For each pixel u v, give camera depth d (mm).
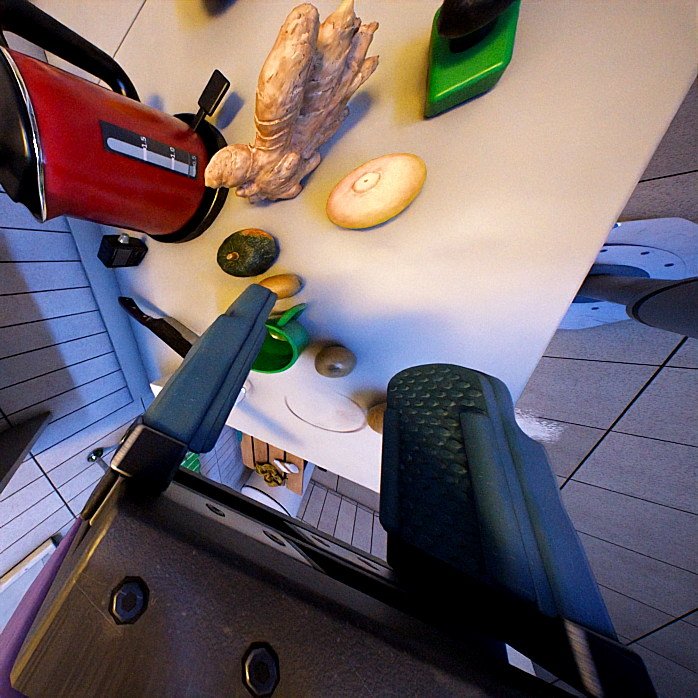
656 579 686
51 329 453
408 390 81
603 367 595
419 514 58
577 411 653
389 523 60
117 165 184
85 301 497
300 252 240
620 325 555
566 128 124
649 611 723
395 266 194
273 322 220
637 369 564
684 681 736
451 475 57
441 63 127
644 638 757
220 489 62
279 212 238
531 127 130
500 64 116
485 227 155
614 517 690
